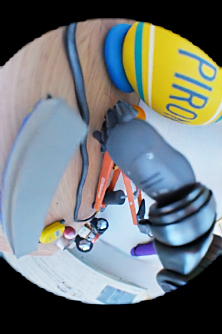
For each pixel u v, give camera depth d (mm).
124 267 822
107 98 116
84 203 229
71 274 413
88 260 871
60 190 121
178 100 54
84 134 53
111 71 76
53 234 115
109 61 63
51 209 115
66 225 187
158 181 55
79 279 379
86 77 68
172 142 236
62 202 137
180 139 218
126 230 573
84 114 90
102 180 214
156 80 51
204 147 177
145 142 56
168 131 231
